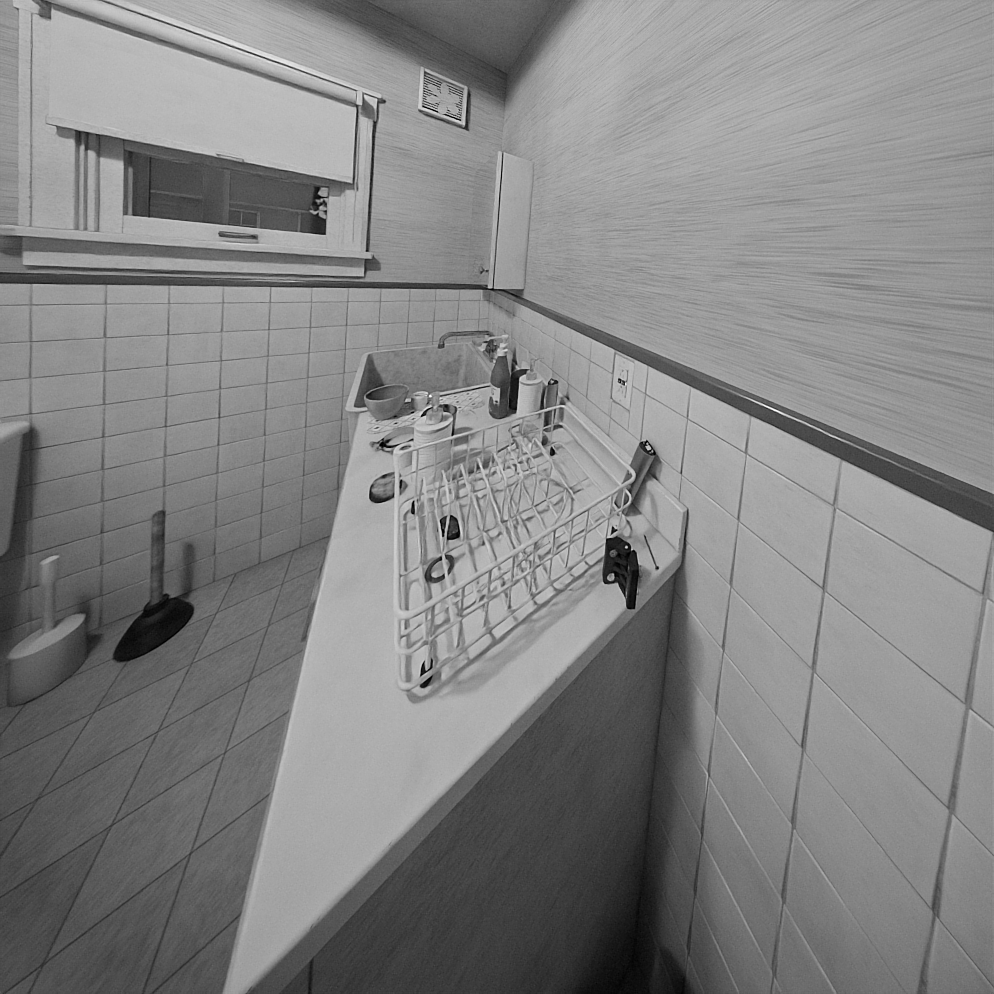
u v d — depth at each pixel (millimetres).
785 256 394
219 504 1030
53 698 757
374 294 1260
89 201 831
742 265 443
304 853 221
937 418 279
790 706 358
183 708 760
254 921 197
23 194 756
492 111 1514
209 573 1029
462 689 311
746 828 392
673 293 550
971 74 272
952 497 262
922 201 293
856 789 306
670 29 590
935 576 270
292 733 273
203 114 910
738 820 401
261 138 990
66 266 805
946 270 278
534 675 326
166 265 909
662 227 581
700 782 450
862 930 298
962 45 277
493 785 295
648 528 524
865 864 298
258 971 184
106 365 862
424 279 1384
